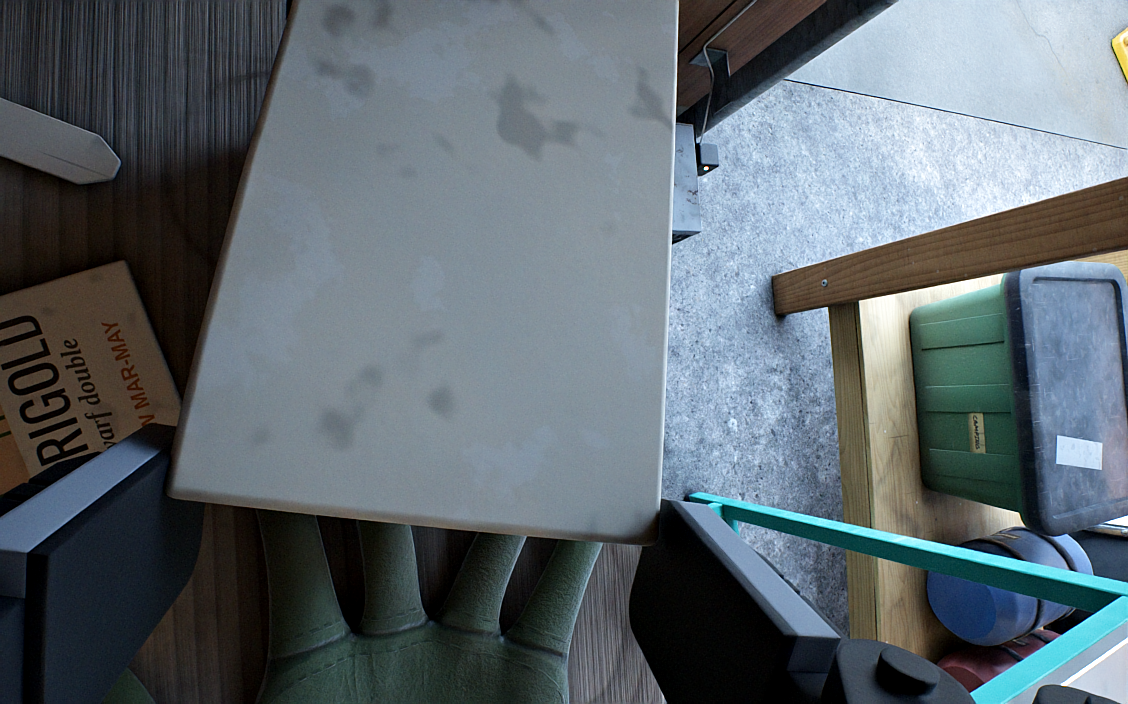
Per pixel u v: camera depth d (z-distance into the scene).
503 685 0.200
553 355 0.088
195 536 0.081
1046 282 1.017
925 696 0.050
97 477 0.059
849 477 1.227
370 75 0.087
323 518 0.193
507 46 0.097
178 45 0.186
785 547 1.333
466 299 0.085
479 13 0.096
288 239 0.077
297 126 0.081
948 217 1.597
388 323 0.080
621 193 0.099
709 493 1.271
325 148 0.082
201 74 0.188
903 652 0.054
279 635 0.176
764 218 1.369
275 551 0.176
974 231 0.922
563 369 0.088
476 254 0.087
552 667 0.204
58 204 0.172
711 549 0.076
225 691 0.179
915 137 1.573
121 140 0.179
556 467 0.084
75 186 0.174
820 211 1.431
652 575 0.091
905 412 1.216
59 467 0.067
